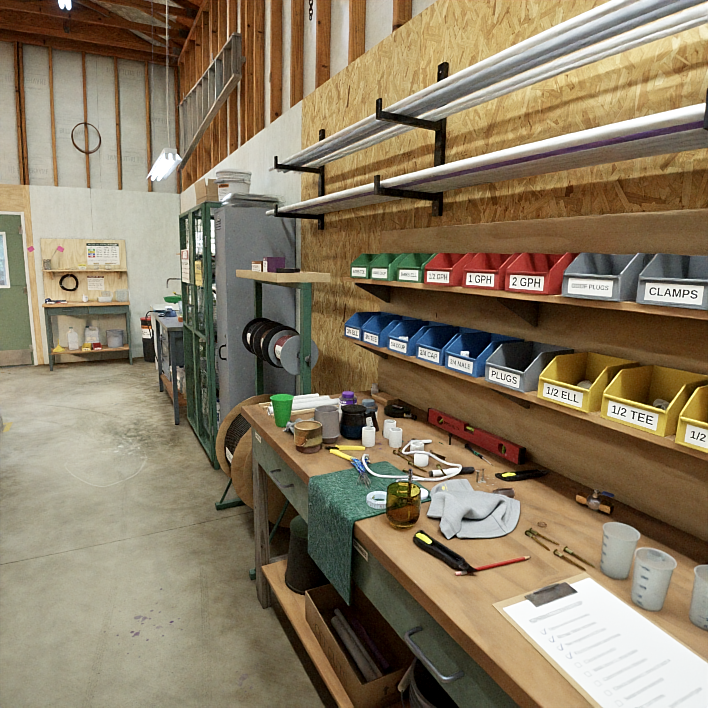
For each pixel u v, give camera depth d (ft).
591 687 2.076
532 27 4.313
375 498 3.845
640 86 3.491
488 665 2.300
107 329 22.292
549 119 4.256
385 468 4.431
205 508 9.290
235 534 8.428
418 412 6.174
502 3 4.598
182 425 13.932
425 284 4.964
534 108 4.391
